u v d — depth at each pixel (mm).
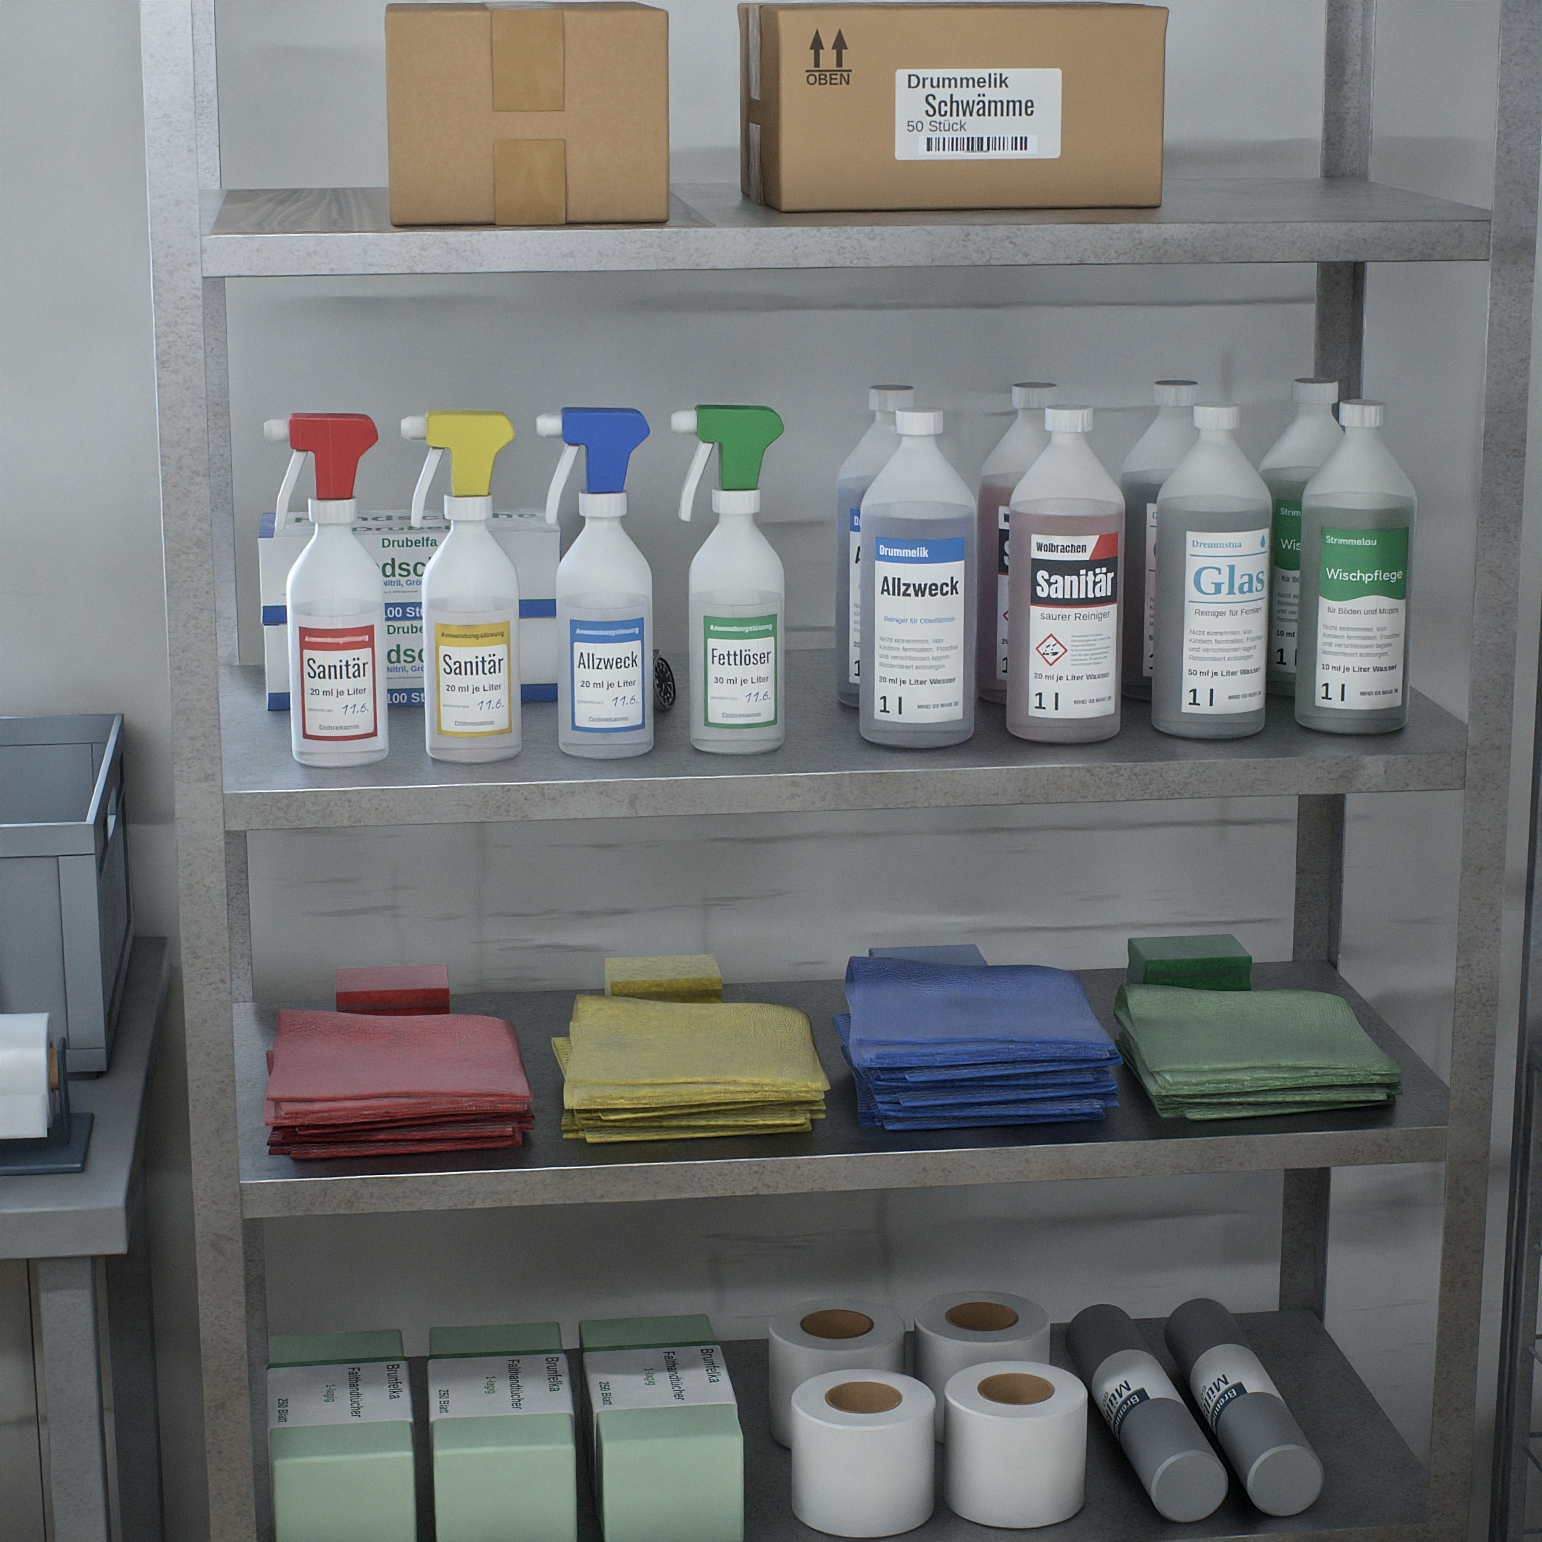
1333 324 2926
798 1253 3345
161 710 3135
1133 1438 2775
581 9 2390
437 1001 2839
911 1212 3350
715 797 2498
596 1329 2867
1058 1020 2676
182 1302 3276
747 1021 2729
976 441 3171
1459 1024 2612
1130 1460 2780
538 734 2623
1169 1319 3008
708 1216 3323
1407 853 3325
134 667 3122
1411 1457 2837
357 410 3092
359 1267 3290
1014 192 2543
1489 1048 2620
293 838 3180
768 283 3111
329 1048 2676
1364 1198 3408
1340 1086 2672
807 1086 2599
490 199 2401
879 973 2760
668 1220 3319
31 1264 3248
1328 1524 2717
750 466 2521
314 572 2485
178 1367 3292
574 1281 3322
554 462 3126
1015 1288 3383
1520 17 2430
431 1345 2836
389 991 2831
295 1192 2530
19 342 3038
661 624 3175
